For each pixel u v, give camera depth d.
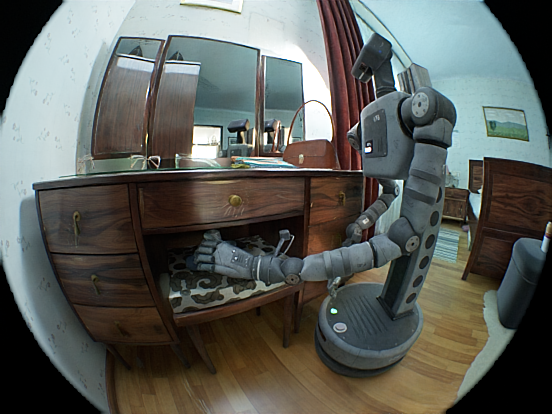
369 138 0.444
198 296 0.342
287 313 0.518
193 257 0.428
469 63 0.881
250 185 0.432
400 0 0.655
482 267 0.489
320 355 0.437
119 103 0.484
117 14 0.288
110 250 0.263
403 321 0.389
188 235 0.767
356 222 0.622
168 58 0.579
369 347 0.330
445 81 1.639
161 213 0.329
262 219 0.461
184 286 0.359
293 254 0.591
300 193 0.515
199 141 0.727
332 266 0.310
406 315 0.410
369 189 1.024
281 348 0.546
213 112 0.741
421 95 0.224
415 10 0.681
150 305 0.312
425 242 0.386
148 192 0.311
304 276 0.323
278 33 0.912
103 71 0.439
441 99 0.188
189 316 0.319
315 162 0.649
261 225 0.795
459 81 1.373
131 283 0.289
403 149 0.320
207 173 0.364
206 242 0.392
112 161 0.566
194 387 0.289
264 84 0.853
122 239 0.281
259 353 0.516
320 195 0.559
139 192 0.300
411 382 0.191
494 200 0.471
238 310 0.389
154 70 0.560
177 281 0.374
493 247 0.435
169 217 0.339
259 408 0.240
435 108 0.198
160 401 0.160
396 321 0.403
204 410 0.192
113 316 0.246
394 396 0.166
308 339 0.590
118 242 0.276
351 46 0.874
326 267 0.313
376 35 0.306
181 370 0.353
